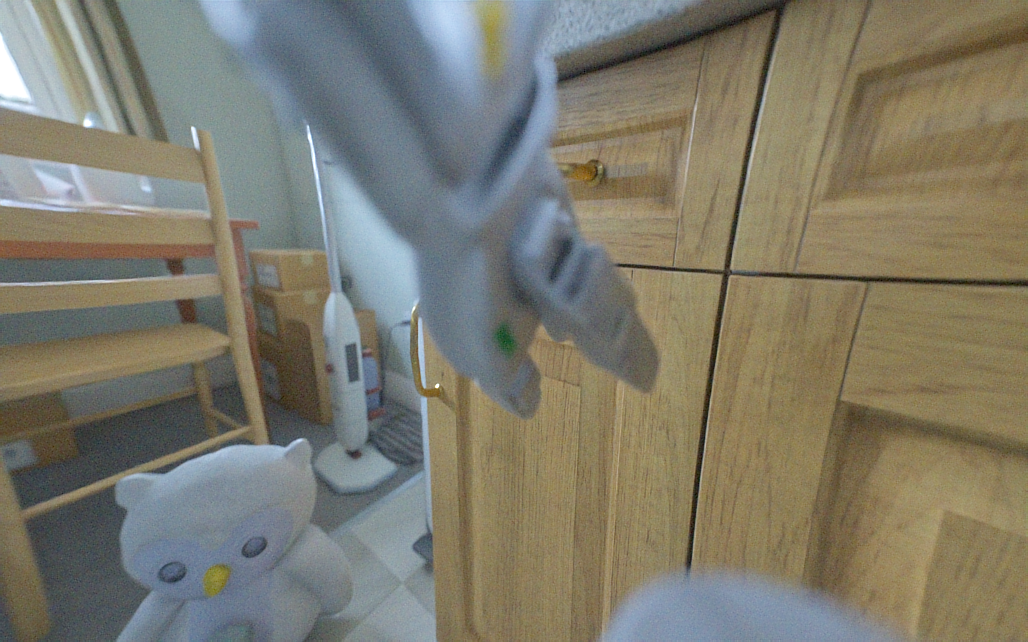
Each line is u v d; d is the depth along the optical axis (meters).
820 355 0.255
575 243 0.133
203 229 0.942
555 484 0.428
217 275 0.991
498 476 0.489
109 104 1.475
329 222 1.094
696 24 0.257
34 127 0.743
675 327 0.308
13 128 0.730
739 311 0.278
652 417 0.336
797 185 0.247
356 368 1.188
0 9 1.486
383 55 0.059
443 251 0.096
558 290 0.129
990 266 0.213
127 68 1.506
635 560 0.377
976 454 0.234
